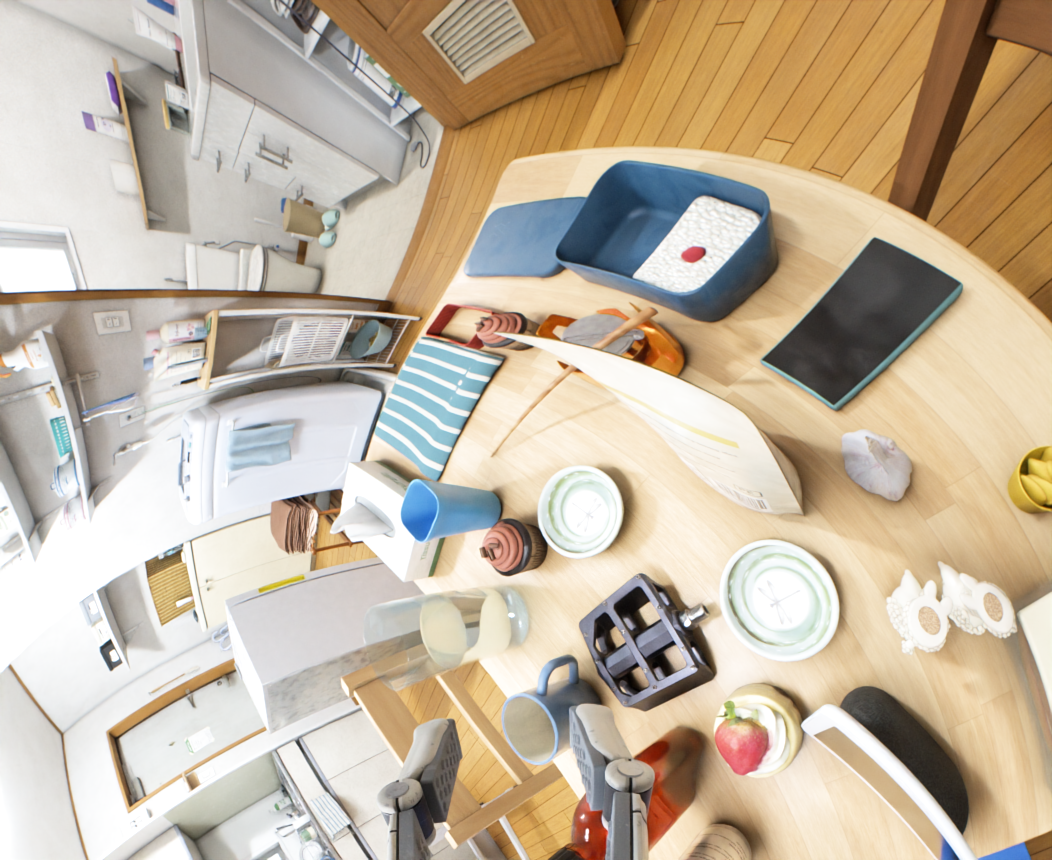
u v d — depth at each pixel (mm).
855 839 245
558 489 244
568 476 226
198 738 2105
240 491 764
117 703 1710
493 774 1871
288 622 1089
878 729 150
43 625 561
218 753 2051
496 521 318
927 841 159
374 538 403
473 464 281
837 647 182
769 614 205
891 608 109
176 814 1535
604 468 211
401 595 1327
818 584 158
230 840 2008
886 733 145
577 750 104
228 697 2251
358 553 1570
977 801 126
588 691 376
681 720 329
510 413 205
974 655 78
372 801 1967
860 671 177
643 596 268
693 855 319
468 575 404
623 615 297
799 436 76
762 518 160
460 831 652
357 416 708
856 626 159
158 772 1931
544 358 124
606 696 379
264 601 1034
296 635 1107
